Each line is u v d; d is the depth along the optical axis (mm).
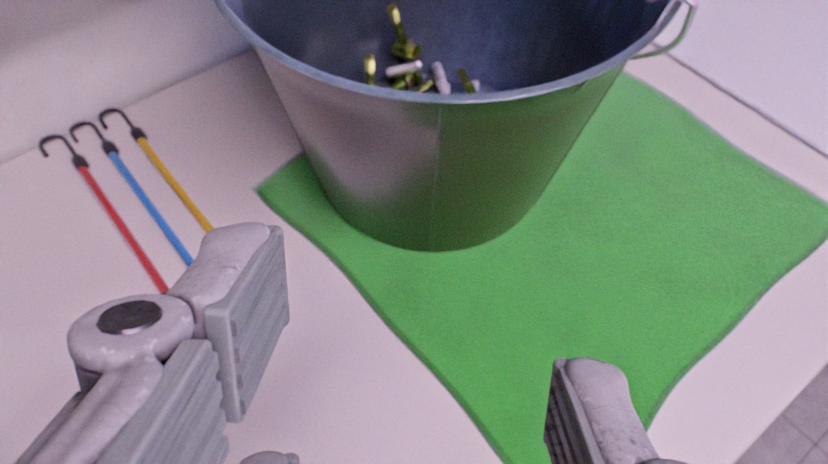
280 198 576
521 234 556
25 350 494
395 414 466
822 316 515
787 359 493
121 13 579
